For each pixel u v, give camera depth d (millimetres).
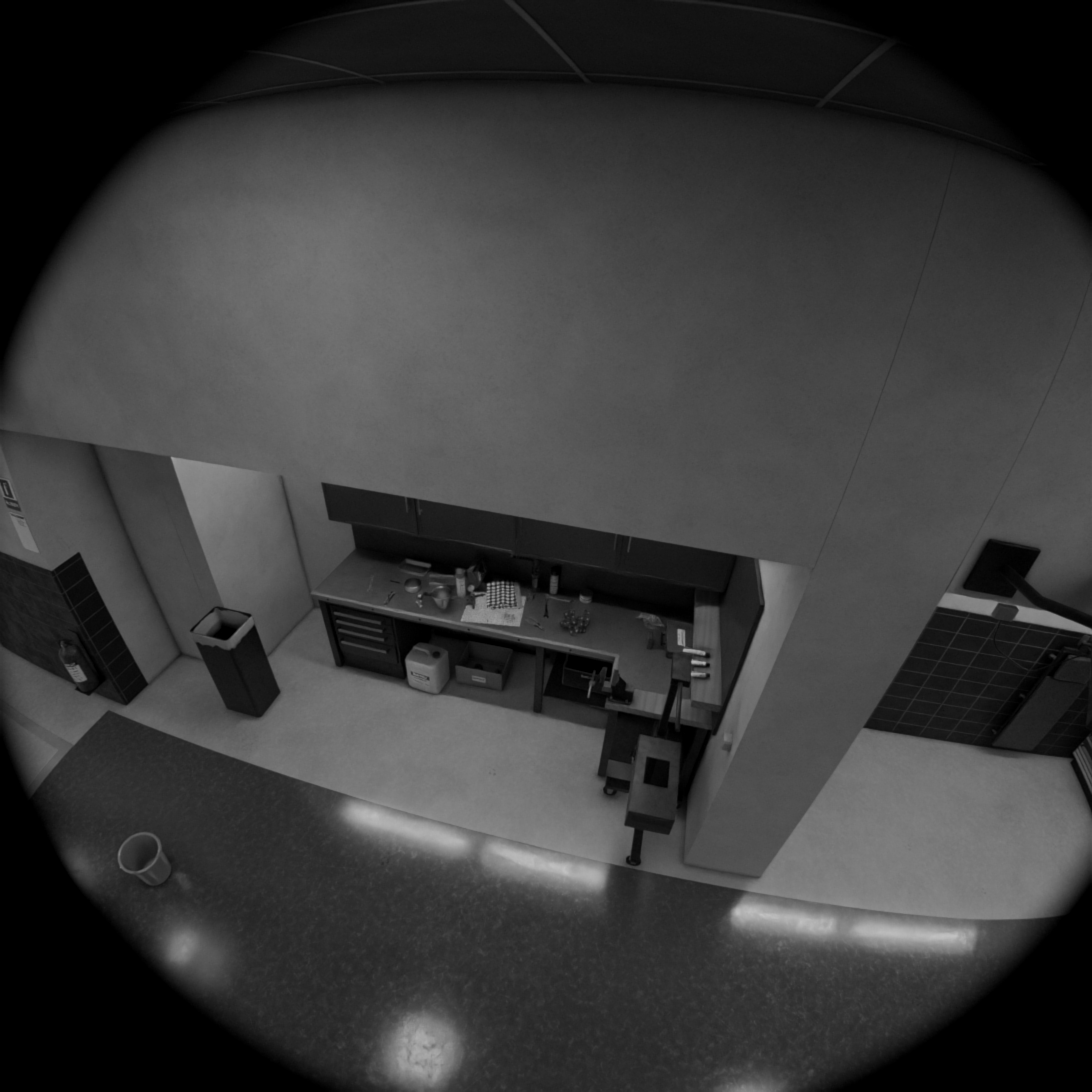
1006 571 1743
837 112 1200
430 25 840
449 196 1506
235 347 1920
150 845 2867
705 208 1403
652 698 3404
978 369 1470
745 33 766
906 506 1752
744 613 2930
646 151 1351
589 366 1714
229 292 1799
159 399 2126
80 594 3335
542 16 787
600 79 1228
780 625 2263
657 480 1888
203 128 1477
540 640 3761
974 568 1808
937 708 4109
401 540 4352
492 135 1394
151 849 2884
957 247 1312
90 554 3378
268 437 2121
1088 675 3479
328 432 2051
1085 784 3827
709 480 1849
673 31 811
